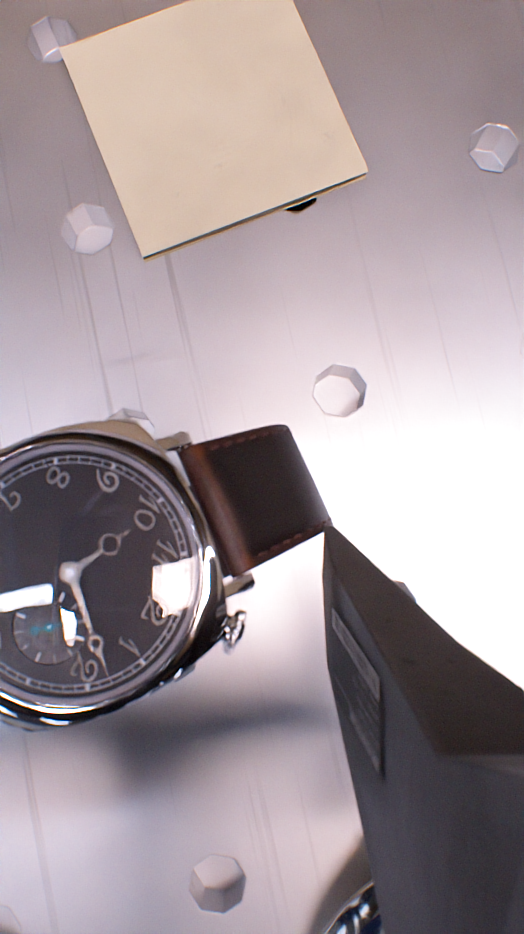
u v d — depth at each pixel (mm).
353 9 194
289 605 177
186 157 184
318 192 186
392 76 192
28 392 182
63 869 170
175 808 171
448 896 70
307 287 185
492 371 183
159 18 189
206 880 181
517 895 55
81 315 184
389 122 190
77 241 199
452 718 76
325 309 185
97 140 185
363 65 192
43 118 190
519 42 193
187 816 171
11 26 193
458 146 190
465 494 180
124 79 187
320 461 180
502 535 179
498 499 180
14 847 170
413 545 178
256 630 176
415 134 190
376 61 192
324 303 185
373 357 183
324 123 186
